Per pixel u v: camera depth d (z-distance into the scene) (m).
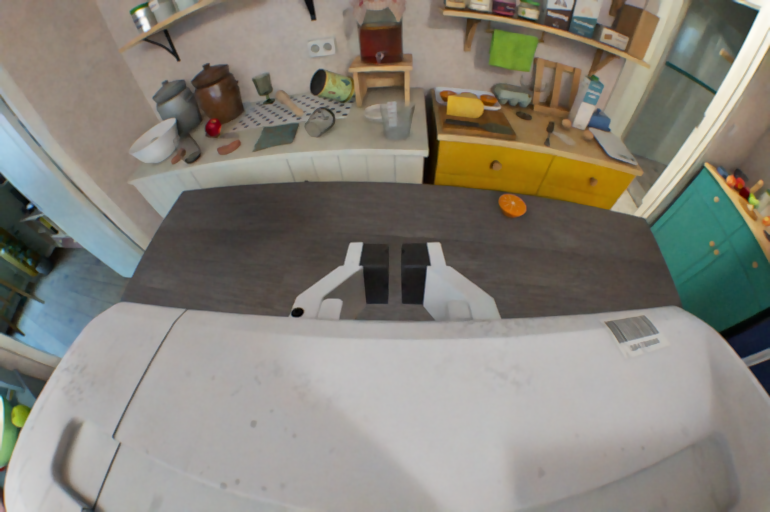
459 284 0.073
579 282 0.500
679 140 1.722
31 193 0.732
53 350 1.333
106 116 0.780
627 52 0.494
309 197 0.694
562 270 0.520
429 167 1.226
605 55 0.631
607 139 0.741
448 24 0.728
